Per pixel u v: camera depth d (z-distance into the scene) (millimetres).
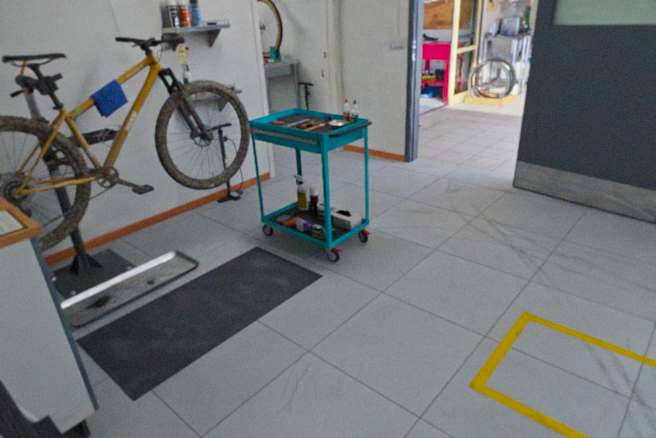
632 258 2746
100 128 3048
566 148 3407
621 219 3217
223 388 1961
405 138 4481
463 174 4186
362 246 3043
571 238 3005
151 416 1843
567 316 2285
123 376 2048
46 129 2258
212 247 3132
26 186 2240
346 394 1898
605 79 3065
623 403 1790
